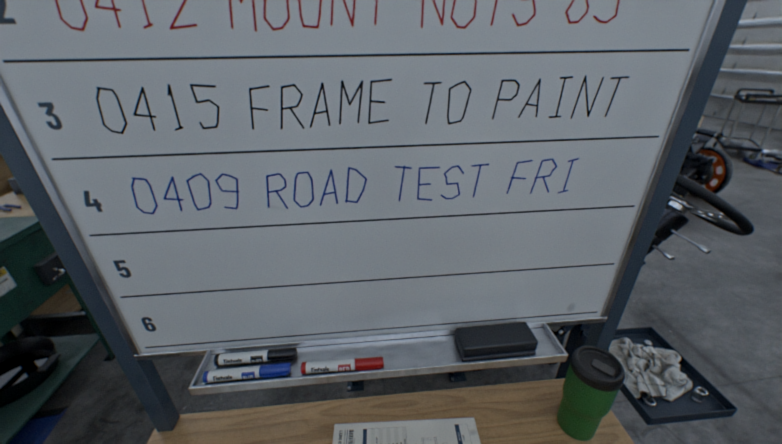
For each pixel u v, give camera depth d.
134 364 0.568
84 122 0.393
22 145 0.396
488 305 0.585
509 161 0.465
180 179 0.434
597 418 0.589
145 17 0.353
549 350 0.570
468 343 0.546
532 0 0.378
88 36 0.356
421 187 0.471
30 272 1.506
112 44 0.361
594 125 0.453
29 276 1.501
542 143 0.458
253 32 0.368
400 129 0.431
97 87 0.378
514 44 0.398
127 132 0.403
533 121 0.442
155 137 0.408
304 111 0.410
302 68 0.388
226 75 0.385
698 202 3.820
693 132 0.468
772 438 1.534
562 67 0.415
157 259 0.484
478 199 0.488
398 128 0.430
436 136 0.440
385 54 0.390
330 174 0.449
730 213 0.913
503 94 0.423
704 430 1.570
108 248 0.469
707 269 2.686
